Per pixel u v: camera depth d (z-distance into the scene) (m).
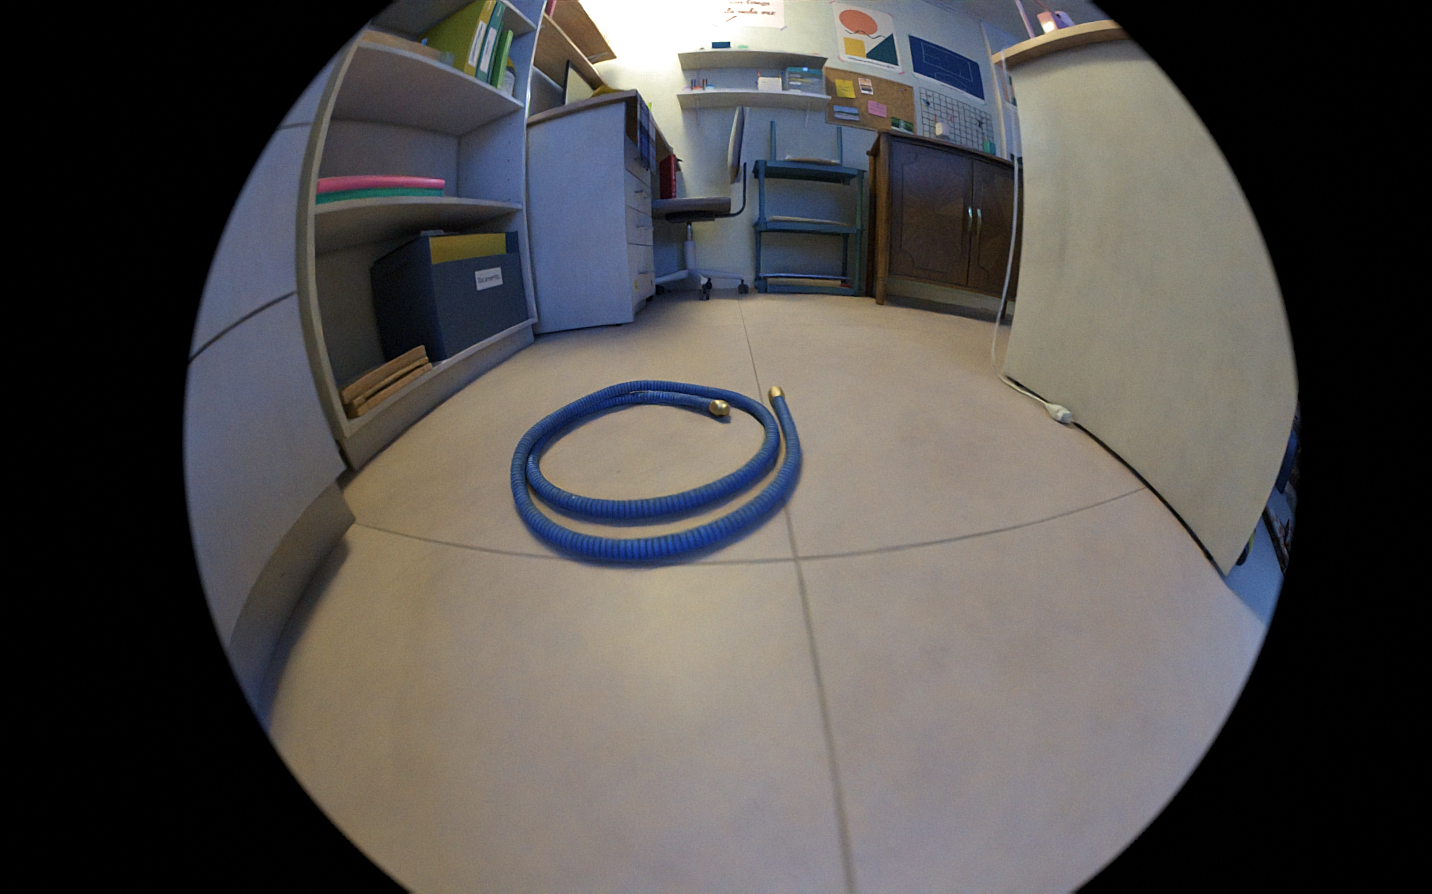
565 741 0.114
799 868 0.063
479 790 0.071
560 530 0.230
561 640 0.168
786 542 0.245
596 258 0.871
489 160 0.587
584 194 0.768
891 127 1.362
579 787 0.093
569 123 0.638
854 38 1.014
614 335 0.864
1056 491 0.270
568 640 0.169
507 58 0.343
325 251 0.232
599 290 0.921
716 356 0.649
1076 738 0.074
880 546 0.236
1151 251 0.172
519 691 0.133
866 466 0.327
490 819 0.059
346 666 0.089
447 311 0.499
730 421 0.412
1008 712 0.110
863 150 1.468
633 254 0.968
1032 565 0.197
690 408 0.446
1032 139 0.309
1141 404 0.255
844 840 0.074
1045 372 0.467
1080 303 0.352
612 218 0.816
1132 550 0.175
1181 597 0.101
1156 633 0.095
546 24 0.417
